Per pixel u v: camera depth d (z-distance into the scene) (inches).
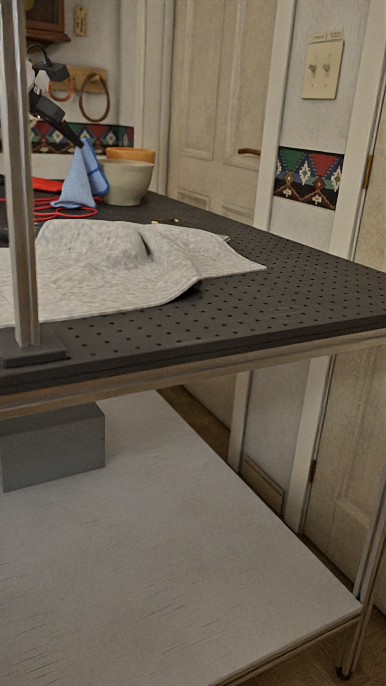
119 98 87.67
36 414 51.73
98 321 24.94
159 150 83.51
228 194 71.06
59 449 51.31
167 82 79.92
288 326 26.00
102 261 31.65
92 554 43.99
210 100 72.29
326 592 42.00
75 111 85.48
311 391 54.71
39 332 20.82
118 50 85.24
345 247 47.93
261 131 63.60
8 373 19.56
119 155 58.54
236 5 63.79
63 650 36.06
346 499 53.59
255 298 29.93
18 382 19.82
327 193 49.67
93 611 39.01
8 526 46.26
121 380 22.88
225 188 71.49
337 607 40.76
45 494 50.38
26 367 20.10
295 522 60.21
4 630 37.14
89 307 26.14
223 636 37.84
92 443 52.94
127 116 85.90
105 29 83.17
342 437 52.43
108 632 37.53
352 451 51.73
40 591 40.31
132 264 32.94
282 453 61.46
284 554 45.39
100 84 85.14
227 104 68.50
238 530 47.67
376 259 45.75
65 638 36.88
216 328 25.11
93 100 86.19
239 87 66.57
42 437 49.90
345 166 46.64
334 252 49.20
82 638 36.97
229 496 51.87
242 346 24.65
